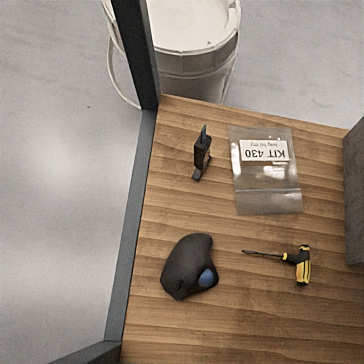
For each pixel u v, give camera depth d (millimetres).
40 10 755
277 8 925
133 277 408
